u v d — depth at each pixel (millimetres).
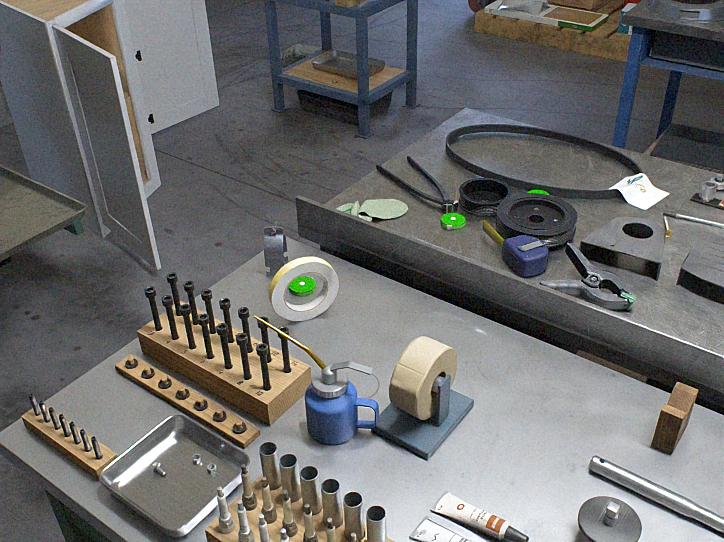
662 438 1083
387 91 3859
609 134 3785
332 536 903
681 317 1314
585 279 1341
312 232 1580
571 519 1006
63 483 1077
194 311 1266
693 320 1306
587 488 1045
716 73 2638
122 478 1075
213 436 1103
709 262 1373
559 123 3901
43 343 2630
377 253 1493
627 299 1317
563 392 1192
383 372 1239
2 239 2424
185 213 3294
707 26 2512
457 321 1337
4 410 2378
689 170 1724
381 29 5132
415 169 1764
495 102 4131
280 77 3990
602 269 1432
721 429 1122
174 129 3972
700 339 1267
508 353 1267
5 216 2537
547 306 1301
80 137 2913
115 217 2999
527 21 4800
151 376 1226
